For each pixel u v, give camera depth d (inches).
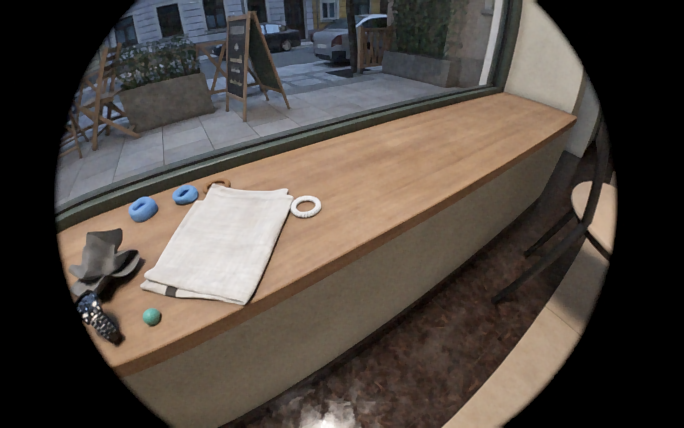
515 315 31.71
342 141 25.13
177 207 17.24
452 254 30.03
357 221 15.58
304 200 17.19
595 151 71.93
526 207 44.43
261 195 17.74
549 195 53.03
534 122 29.28
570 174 60.11
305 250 13.82
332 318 20.14
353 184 18.90
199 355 13.20
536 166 33.66
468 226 27.92
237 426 21.66
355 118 27.34
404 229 16.17
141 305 11.05
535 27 32.23
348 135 26.28
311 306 17.16
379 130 27.13
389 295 24.82
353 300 20.54
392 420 23.36
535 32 32.64
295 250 13.84
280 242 14.35
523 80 37.73
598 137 20.21
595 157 68.38
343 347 25.70
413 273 25.40
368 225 15.27
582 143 65.77
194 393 15.04
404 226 15.95
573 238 22.31
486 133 26.17
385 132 26.65
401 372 27.32
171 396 13.82
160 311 10.86
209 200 16.92
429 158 21.82
